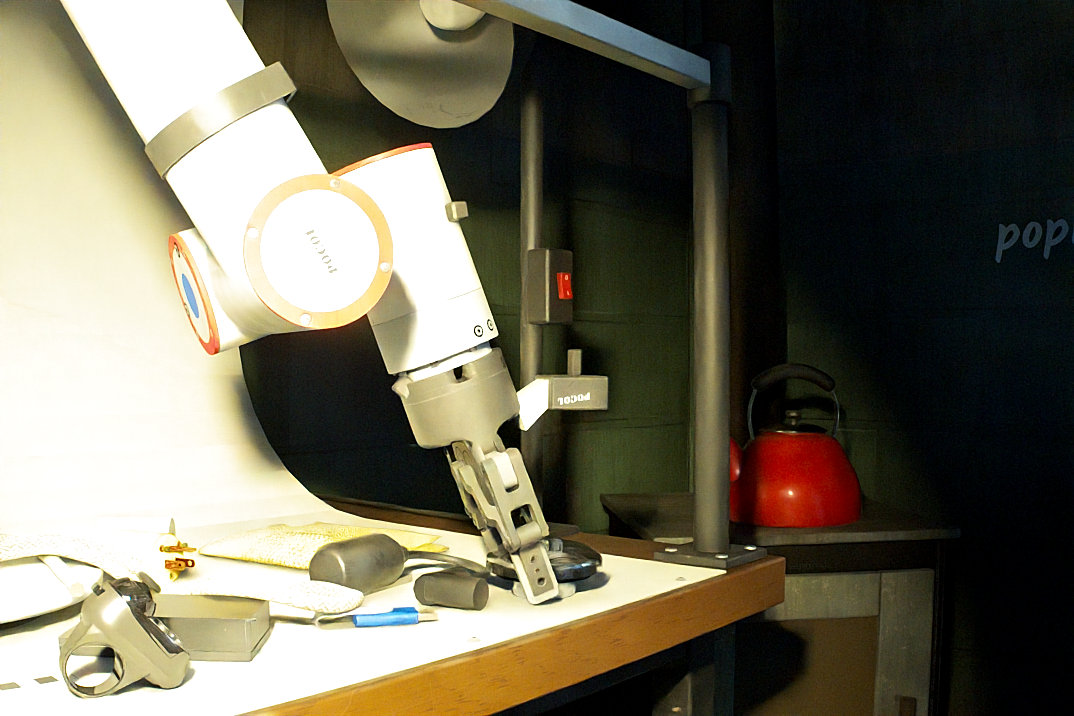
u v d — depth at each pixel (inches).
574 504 73.23
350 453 57.94
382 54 38.42
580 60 74.32
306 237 20.57
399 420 60.80
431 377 26.49
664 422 82.16
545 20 27.00
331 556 27.06
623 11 78.59
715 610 30.45
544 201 71.07
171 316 46.03
